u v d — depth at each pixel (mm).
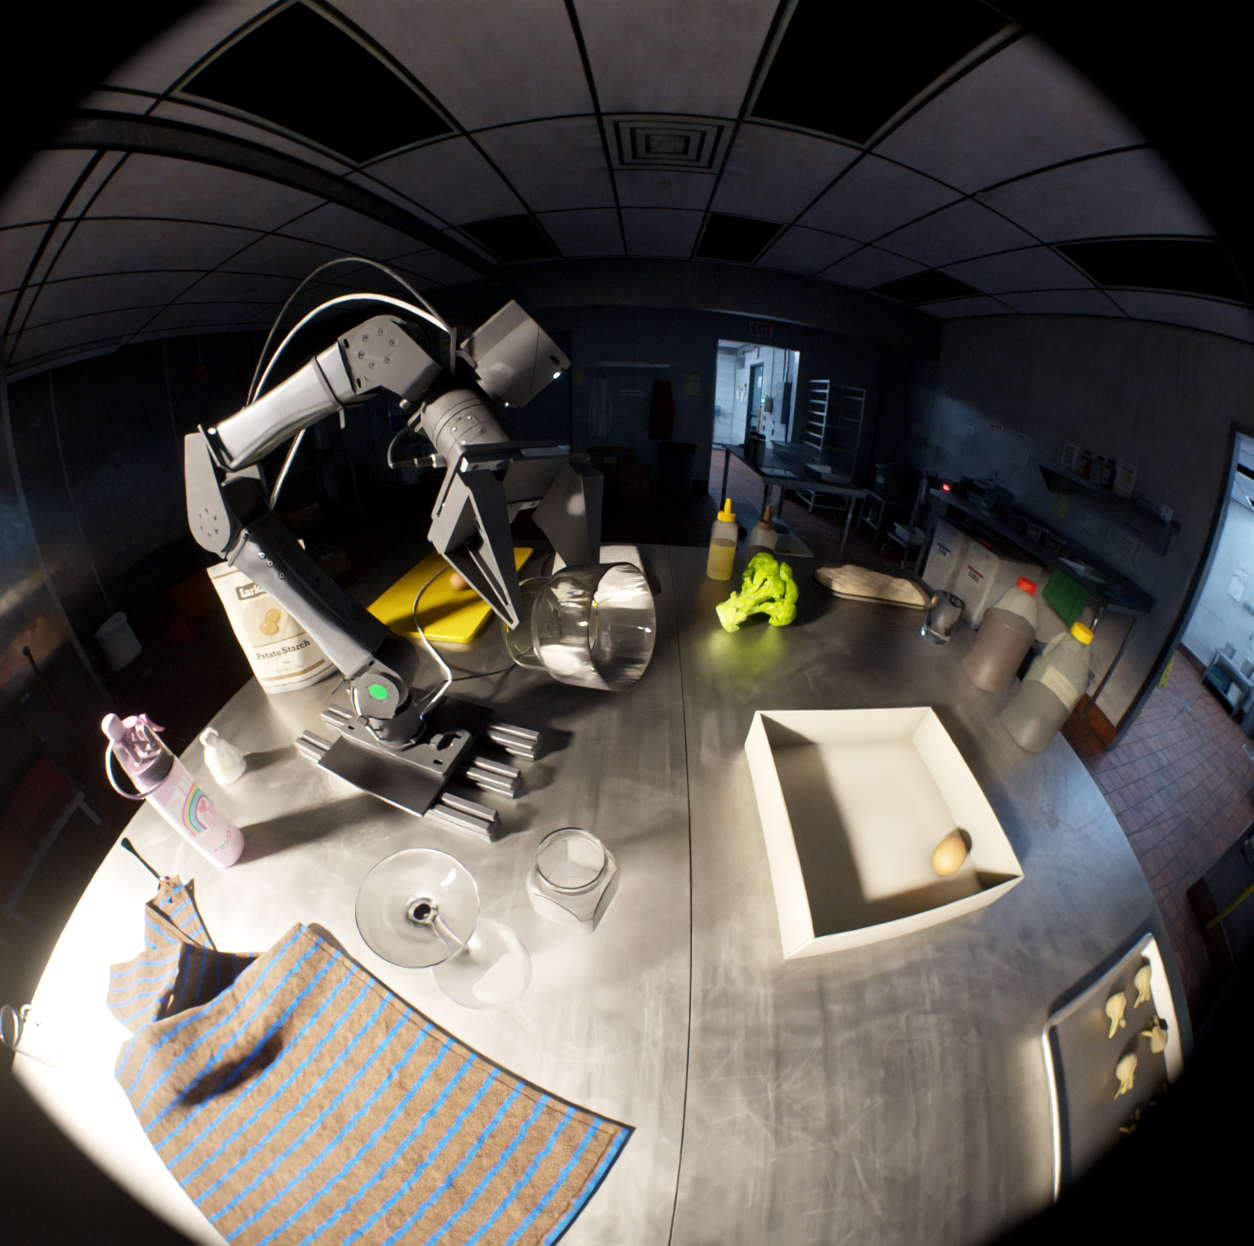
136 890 237
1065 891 230
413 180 1227
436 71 447
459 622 794
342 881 352
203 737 396
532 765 519
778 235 1995
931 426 3292
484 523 238
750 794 472
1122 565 1160
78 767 1047
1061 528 1727
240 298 1773
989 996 178
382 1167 96
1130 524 1051
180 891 263
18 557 655
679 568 1037
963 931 257
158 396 1869
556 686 655
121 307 839
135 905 220
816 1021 228
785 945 298
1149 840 590
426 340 278
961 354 2503
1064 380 1359
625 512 4451
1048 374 1504
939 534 2654
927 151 532
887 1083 149
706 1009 259
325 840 392
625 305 3282
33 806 527
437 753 473
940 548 2652
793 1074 187
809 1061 195
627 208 1876
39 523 992
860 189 1063
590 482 301
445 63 415
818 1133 127
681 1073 207
